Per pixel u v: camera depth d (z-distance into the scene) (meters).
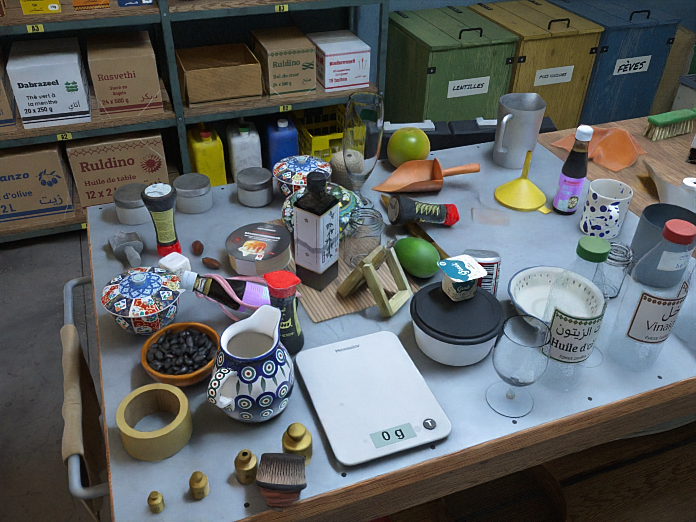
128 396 0.874
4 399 2.002
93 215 1.324
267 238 1.193
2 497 1.730
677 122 1.654
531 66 2.830
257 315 0.893
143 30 2.682
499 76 2.801
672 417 1.127
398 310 1.099
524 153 1.489
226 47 2.725
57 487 1.757
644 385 0.970
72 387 1.031
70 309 1.191
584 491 1.522
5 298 2.391
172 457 0.853
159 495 0.786
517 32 2.757
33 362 2.131
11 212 2.528
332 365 0.968
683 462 1.593
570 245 1.265
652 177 1.475
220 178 2.774
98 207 1.349
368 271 1.045
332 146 3.165
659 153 1.593
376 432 0.868
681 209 1.161
